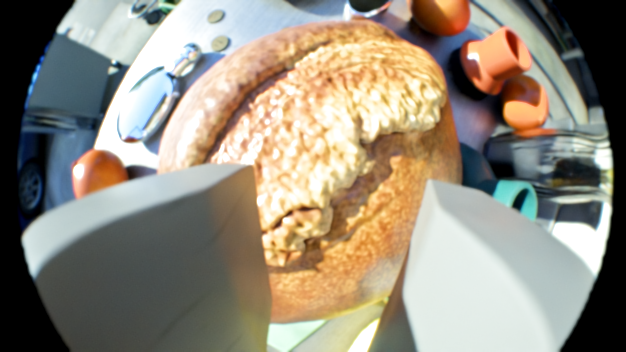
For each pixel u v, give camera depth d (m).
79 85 0.686
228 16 0.206
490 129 0.222
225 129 0.093
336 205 0.089
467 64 0.179
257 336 0.056
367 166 0.086
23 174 0.529
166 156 0.102
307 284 0.097
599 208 0.079
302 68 0.095
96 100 0.891
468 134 0.222
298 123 0.086
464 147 0.199
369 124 0.084
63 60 0.442
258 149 0.086
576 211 0.135
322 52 0.096
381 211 0.092
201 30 0.206
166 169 0.100
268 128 0.086
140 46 1.017
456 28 0.167
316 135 0.084
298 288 0.098
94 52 0.711
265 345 0.065
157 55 0.206
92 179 0.146
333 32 0.099
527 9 1.036
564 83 1.101
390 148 0.091
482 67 0.168
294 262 0.094
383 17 0.154
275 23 0.209
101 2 0.918
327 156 0.085
